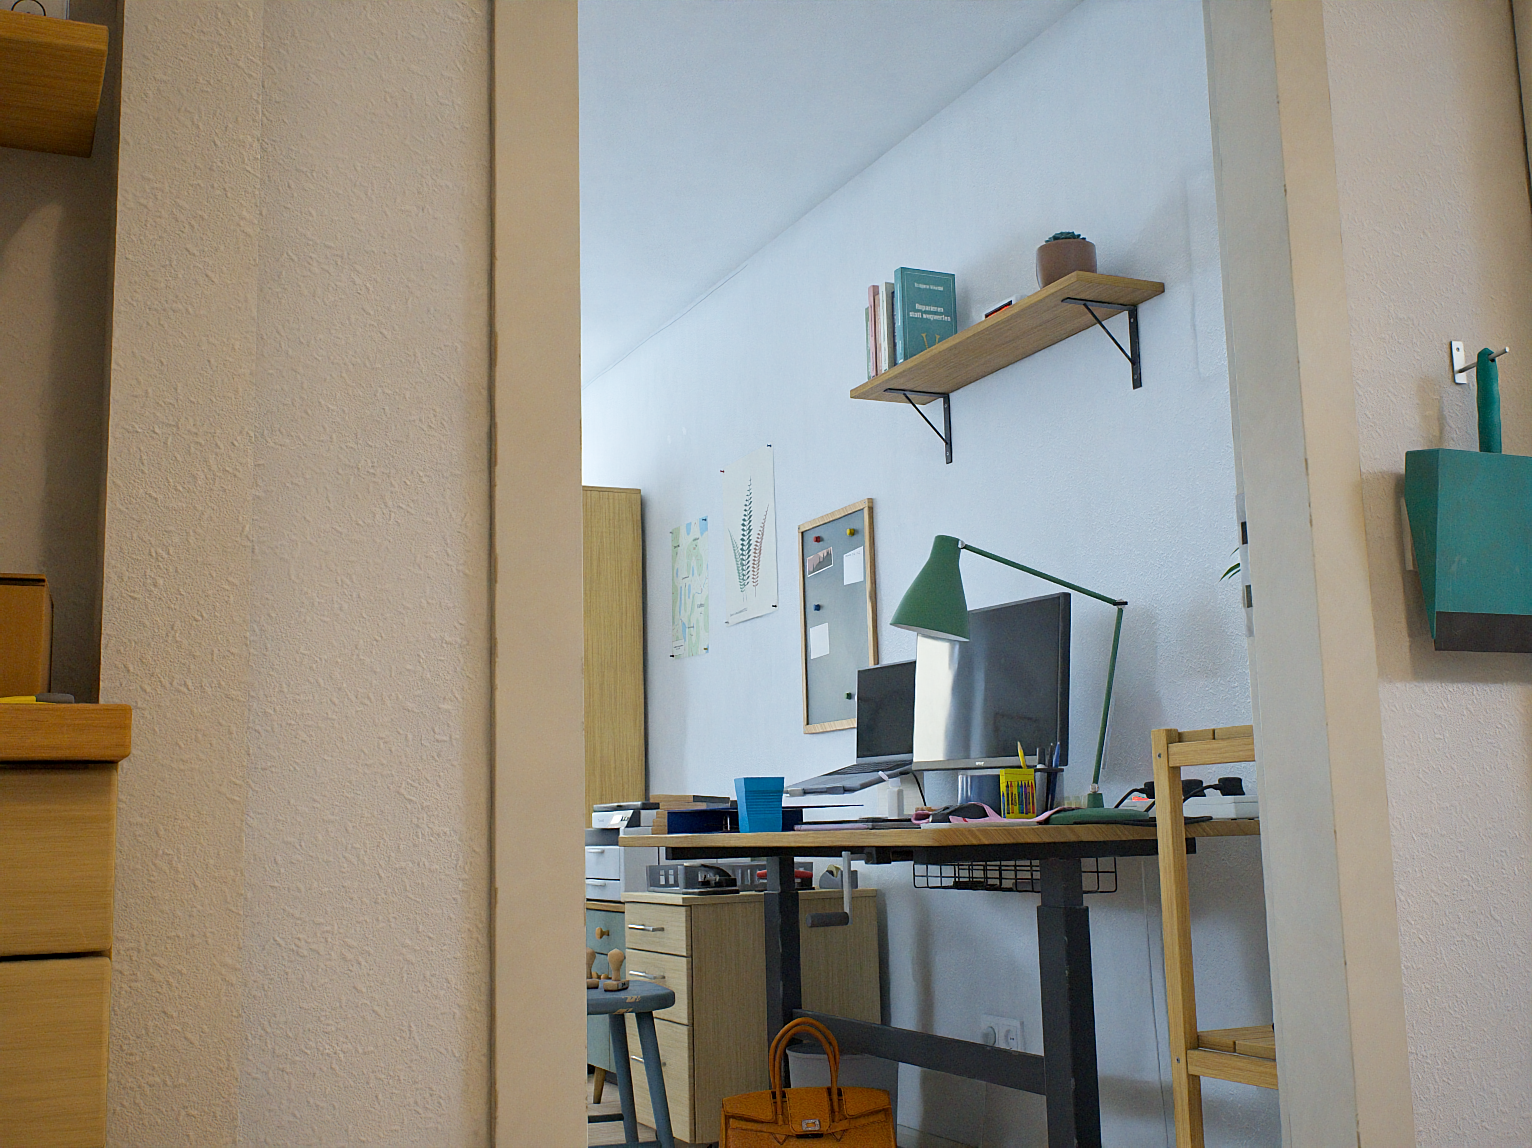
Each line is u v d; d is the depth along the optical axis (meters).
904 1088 3.914
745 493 4.883
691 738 5.184
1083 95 3.429
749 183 4.367
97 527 1.287
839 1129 3.193
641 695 5.516
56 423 1.286
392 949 1.332
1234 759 2.034
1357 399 1.864
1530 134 2.030
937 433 3.845
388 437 1.394
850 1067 3.409
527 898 1.370
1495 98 2.036
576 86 1.501
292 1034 1.291
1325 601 1.781
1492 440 1.879
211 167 1.266
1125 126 3.295
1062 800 2.925
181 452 1.225
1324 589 1.783
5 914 0.862
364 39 1.438
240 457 1.243
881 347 3.806
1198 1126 2.082
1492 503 1.831
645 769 5.533
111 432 1.207
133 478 1.209
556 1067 1.359
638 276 5.074
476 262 1.450
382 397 1.397
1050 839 2.572
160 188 1.248
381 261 1.415
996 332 3.387
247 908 1.291
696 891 3.849
